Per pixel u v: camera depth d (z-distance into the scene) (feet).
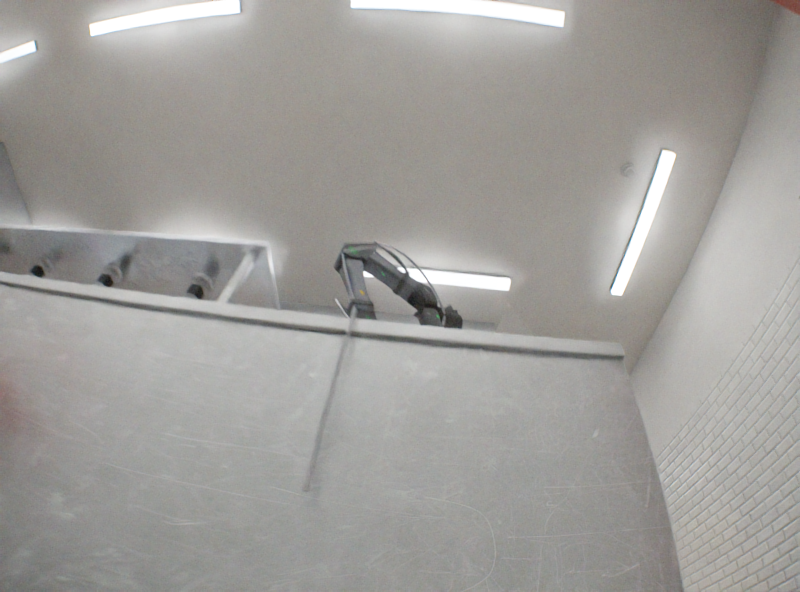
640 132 7.843
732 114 7.153
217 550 1.674
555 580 1.623
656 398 10.492
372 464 2.115
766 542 5.137
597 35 6.810
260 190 9.766
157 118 8.761
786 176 6.026
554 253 9.962
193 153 9.283
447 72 7.694
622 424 2.324
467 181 9.102
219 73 8.043
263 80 8.101
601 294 10.542
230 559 1.649
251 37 7.534
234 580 1.572
